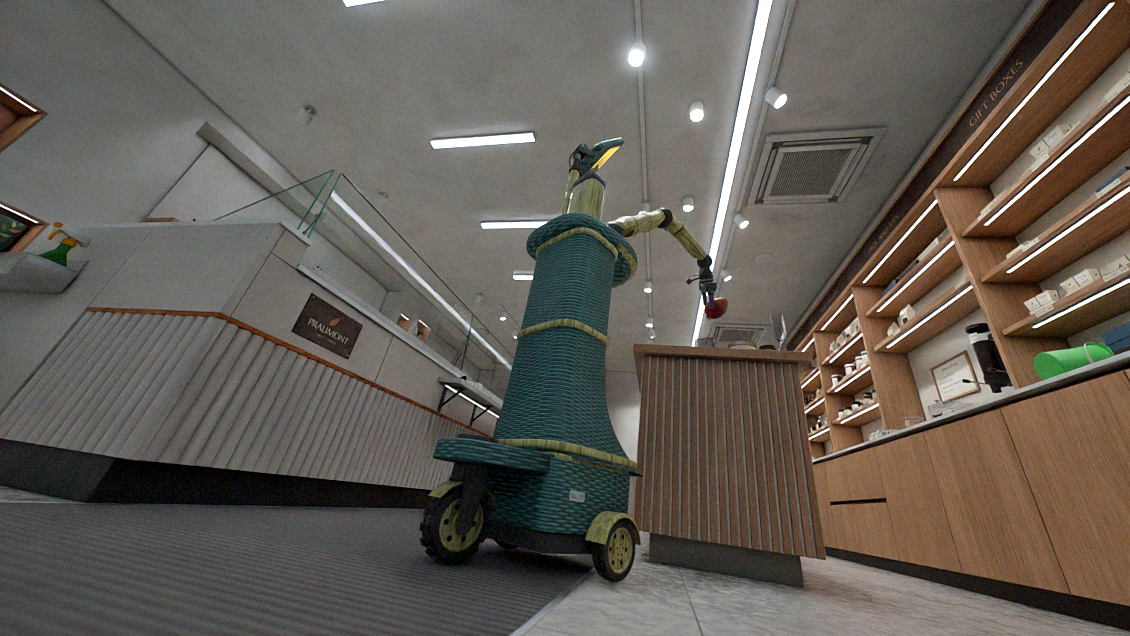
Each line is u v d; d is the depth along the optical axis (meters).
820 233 3.955
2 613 0.333
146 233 1.375
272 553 0.676
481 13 2.530
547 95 2.987
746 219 3.731
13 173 2.422
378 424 1.758
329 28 2.745
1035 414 1.613
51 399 1.062
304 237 1.348
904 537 2.445
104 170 2.811
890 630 0.781
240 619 0.390
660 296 5.526
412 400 1.976
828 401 3.924
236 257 1.216
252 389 1.214
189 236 1.318
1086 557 1.404
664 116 3.017
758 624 0.675
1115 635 1.169
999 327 1.941
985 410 1.918
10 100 2.468
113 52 2.838
